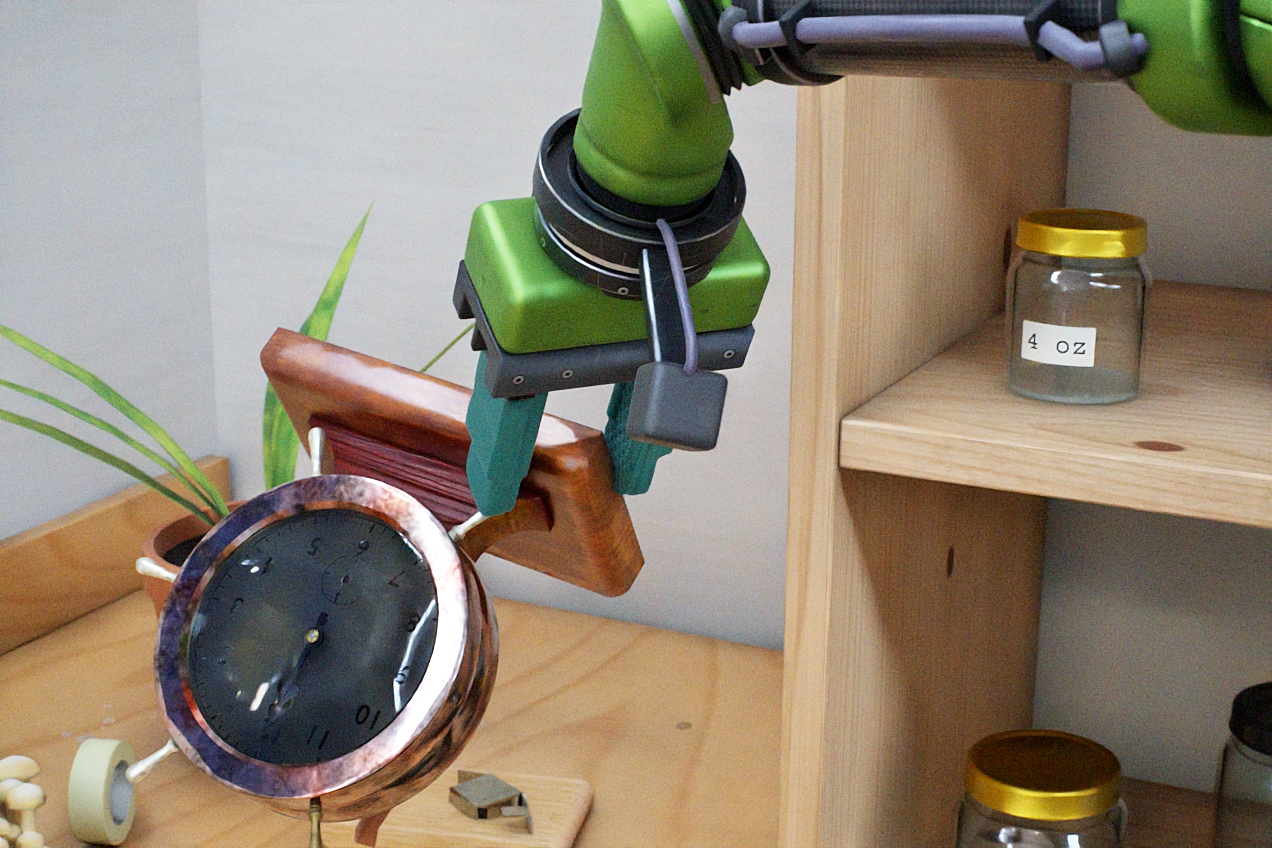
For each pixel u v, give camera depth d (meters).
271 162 1.432
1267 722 0.992
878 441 0.850
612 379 0.695
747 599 1.340
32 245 1.311
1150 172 1.125
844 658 0.903
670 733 1.192
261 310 1.469
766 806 1.099
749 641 1.347
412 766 0.738
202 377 1.490
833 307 0.841
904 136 0.887
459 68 1.341
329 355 0.804
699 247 0.642
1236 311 1.060
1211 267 1.122
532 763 1.152
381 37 1.364
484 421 0.726
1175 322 1.034
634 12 0.578
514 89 1.326
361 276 1.420
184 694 0.760
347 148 1.399
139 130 1.391
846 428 0.855
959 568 1.050
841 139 0.821
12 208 1.289
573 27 1.295
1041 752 0.960
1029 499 1.163
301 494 0.784
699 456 1.330
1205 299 1.088
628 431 0.619
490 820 1.048
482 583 0.780
